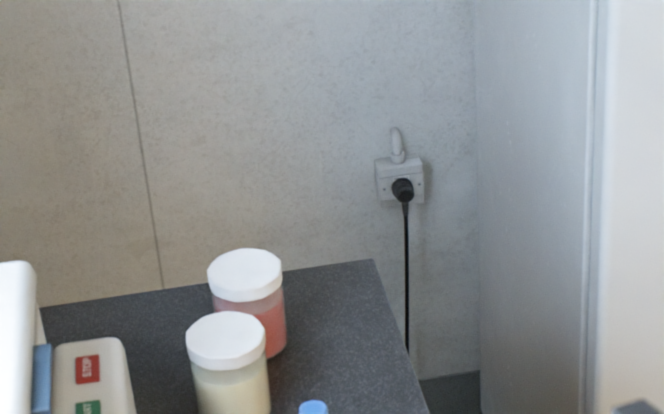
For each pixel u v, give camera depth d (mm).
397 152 2316
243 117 2289
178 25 2197
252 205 2376
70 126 2272
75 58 2212
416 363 2578
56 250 2390
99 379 1160
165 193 2350
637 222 1694
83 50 2206
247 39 2219
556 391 2030
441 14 2224
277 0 2189
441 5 2216
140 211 2364
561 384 1996
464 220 2426
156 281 2439
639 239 1707
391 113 2308
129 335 1464
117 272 2423
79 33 2190
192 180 2342
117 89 2245
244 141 2312
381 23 2224
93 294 2442
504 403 2390
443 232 2435
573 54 1708
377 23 2223
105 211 2359
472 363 2588
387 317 1436
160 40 2208
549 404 2082
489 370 2472
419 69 2271
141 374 1407
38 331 1129
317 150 2332
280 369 1387
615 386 1822
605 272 1730
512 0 1951
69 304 1525
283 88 2268
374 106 2298
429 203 2403
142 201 2355
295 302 1477
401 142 2310
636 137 1633
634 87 1599
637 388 1827
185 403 1360
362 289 1482
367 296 1471
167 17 2189
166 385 1387
